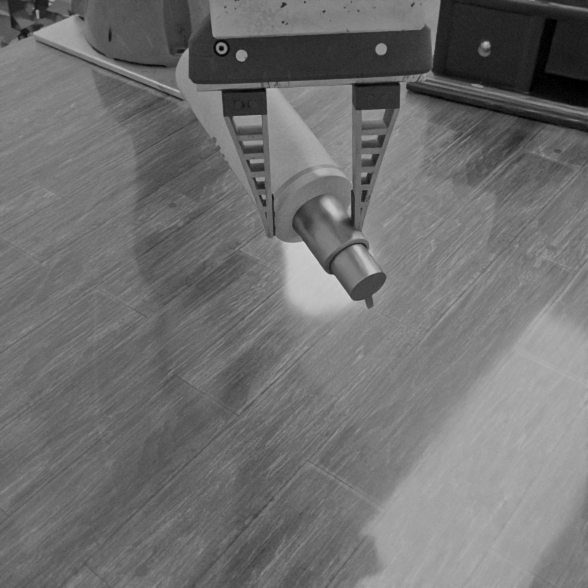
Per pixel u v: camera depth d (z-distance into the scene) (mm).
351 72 404
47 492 515
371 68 403
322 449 535
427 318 628
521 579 465
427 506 501
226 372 589
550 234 705
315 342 611
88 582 468
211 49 397
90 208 748
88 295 656
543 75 886
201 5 920
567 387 573
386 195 755
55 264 687
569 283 656
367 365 592
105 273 677
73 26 1032
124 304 647
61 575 472
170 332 622
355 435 544
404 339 611
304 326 624
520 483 513
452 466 524
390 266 677
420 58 404
